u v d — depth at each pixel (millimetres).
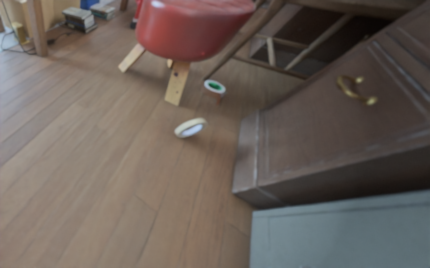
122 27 1406
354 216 297
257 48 1040
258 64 734
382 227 263
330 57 864
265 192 445
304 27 866
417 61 301
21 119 719
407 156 256
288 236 369
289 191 404
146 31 655
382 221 266
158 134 669
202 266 406
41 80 907
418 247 227
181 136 650
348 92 346
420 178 259
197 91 848
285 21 913
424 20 328
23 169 569
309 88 489
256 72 964
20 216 476
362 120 324
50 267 404
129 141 646
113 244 434
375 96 328
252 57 1065
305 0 560
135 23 1339
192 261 412
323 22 819
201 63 1027
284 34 925
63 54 1097
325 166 335
